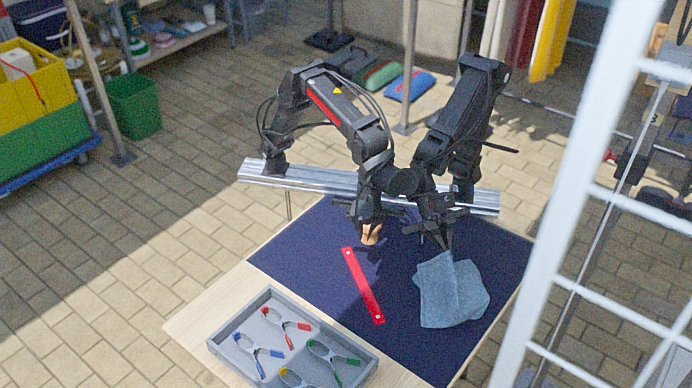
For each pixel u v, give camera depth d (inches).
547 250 17.32
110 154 114.42
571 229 16.72
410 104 127.96
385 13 136.38
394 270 54.20
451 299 47.67
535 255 17.75
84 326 82.37
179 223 98.79
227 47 150.48
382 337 48.40
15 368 77.17
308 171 63.48
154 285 88.13
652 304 84.50
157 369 76.85
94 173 109.74
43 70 95.98
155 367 77.09
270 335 47.97
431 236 49.77
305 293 52.13
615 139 116.90
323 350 46.80
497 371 22.42
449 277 48.07
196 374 76.24
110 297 86.42
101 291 87.42
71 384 75.26
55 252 93.70
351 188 61.16
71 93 101.88
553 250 17.17
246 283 53.16
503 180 107.06
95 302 85.71
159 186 106.53
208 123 123.07
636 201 98.80
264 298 50.34
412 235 57.79
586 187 15.37
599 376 75.67
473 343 47.86
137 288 87.89
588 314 83.21
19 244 95.23
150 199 103.73
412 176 46.66
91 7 138.17
